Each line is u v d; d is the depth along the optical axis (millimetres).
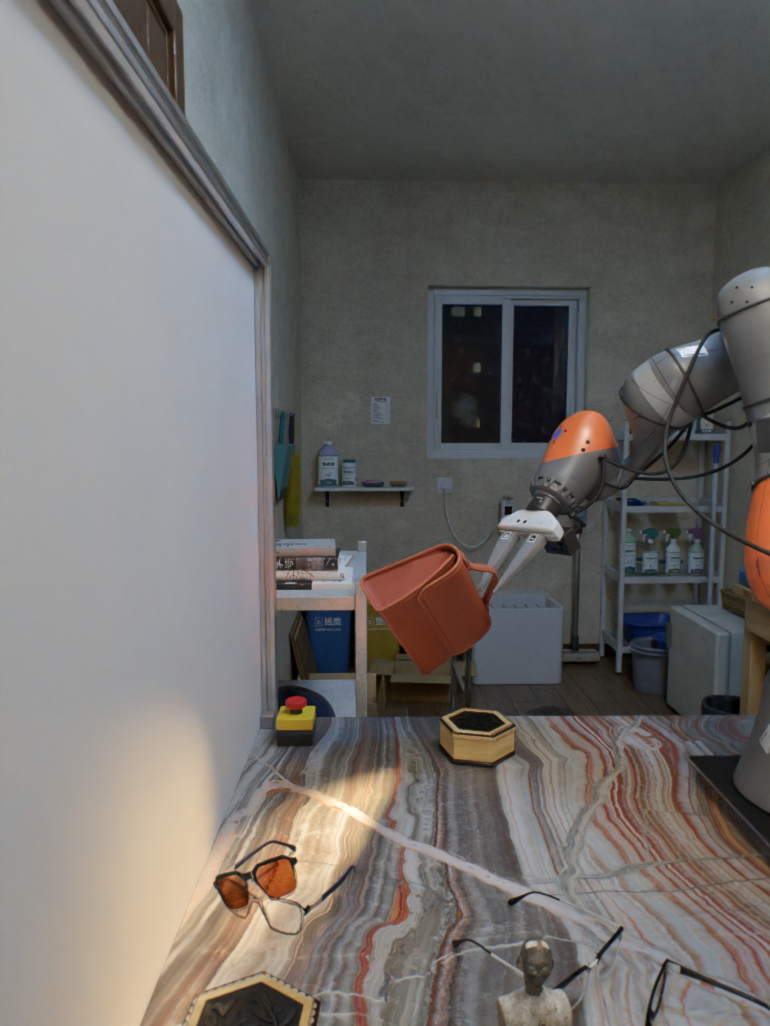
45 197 535
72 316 582
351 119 3193
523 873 998
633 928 888
